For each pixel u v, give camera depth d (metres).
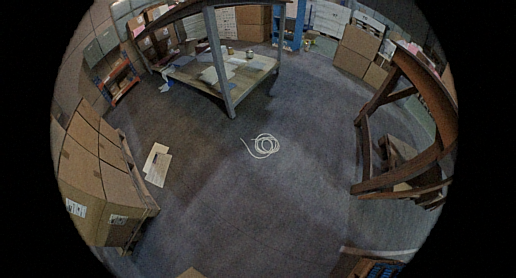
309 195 0.645
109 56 0.900
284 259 0.417
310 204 0.612
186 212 0.588
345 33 1.092
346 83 1.321
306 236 0.495
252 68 1.122
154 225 0.488
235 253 0.453
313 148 0.827
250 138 0.892
